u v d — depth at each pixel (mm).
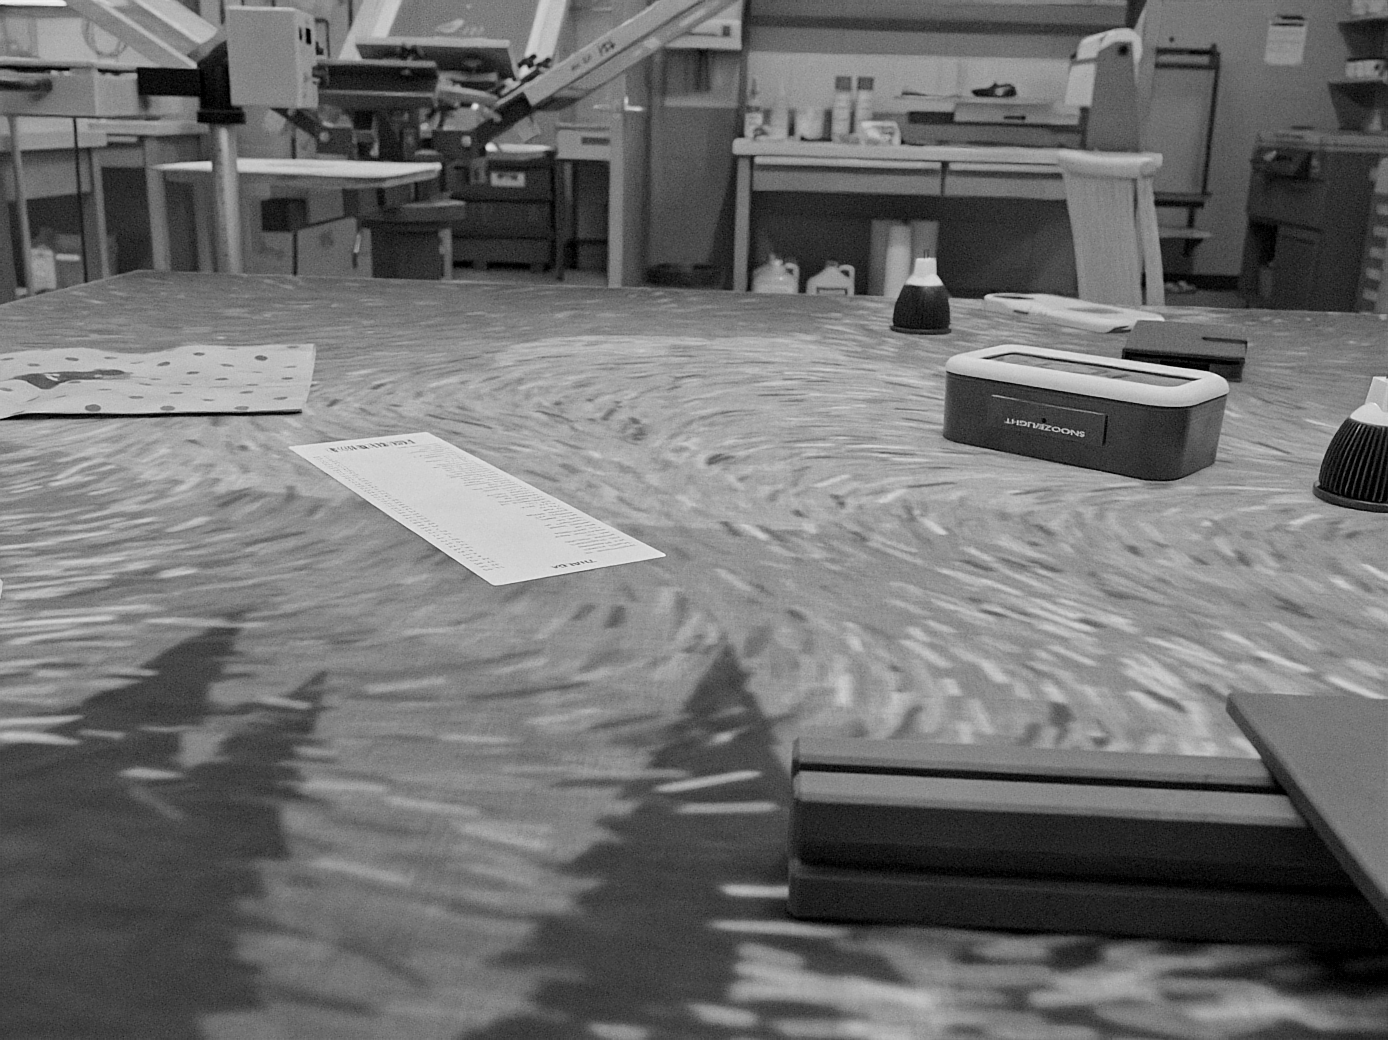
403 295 1230
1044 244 5594
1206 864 294
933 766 306
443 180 3208
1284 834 286
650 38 2755
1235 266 8697
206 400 762
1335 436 645
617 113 4616
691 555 539
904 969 282
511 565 520
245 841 323
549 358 947
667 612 478
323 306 1152
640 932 292
